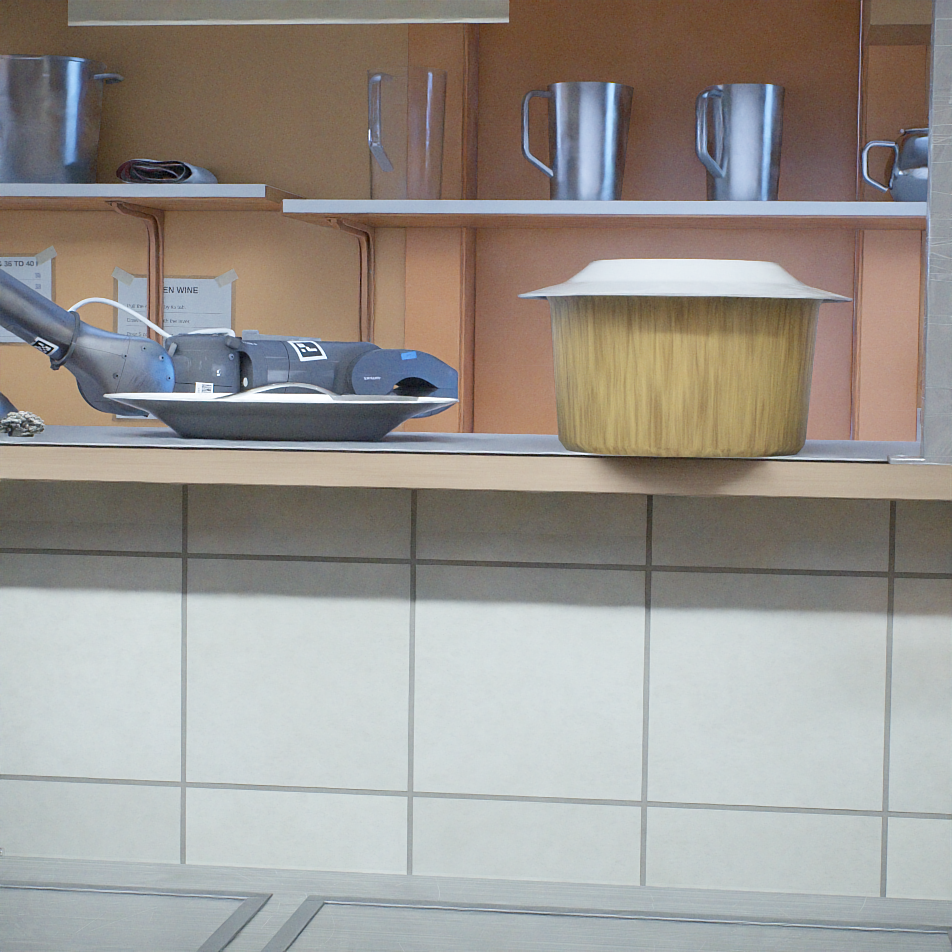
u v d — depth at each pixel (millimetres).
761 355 1262
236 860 1415
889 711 1351
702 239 3525
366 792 1400
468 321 3529
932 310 1196
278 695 1405
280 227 3518
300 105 3502
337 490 1391
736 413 1260
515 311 3574
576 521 1371
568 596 1375
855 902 1216
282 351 1910
